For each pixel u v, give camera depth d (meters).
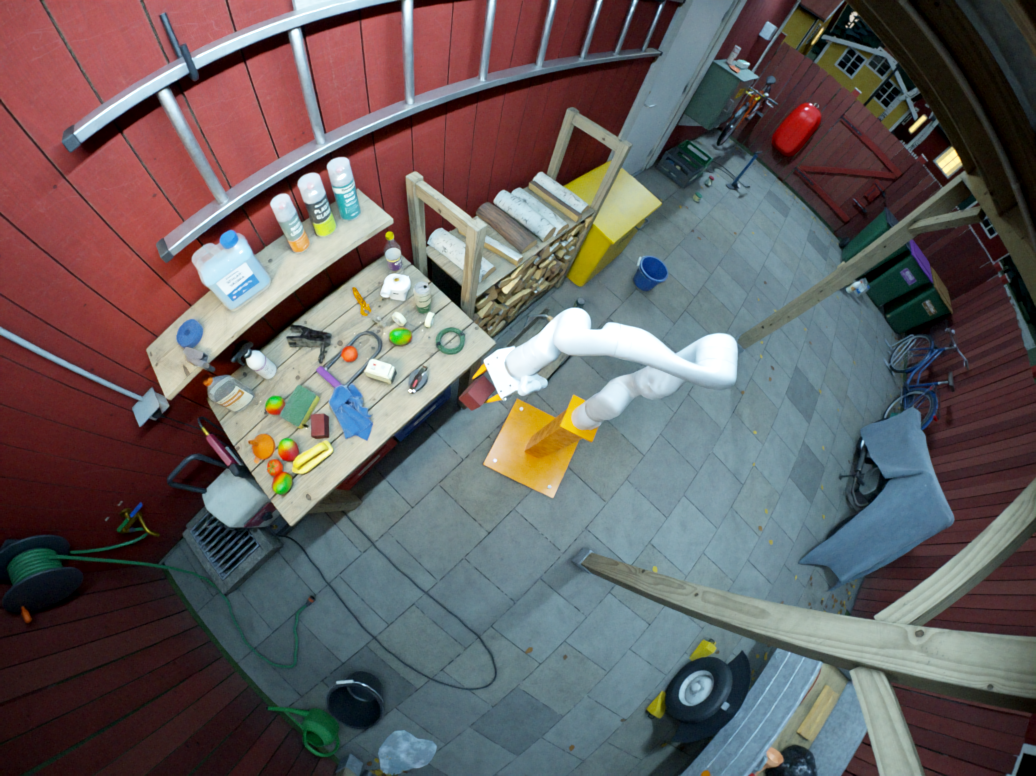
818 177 3.446
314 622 1.541
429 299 1.252
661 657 1.713
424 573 1.757
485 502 1.949
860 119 2.468
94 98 0.262
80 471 0.674
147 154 0.428
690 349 0.729
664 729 1.506
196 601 1.411
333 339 1.240
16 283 0.305
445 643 1.624
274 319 1.160
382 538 1.790
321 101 0.674
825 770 0.833
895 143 2.291
